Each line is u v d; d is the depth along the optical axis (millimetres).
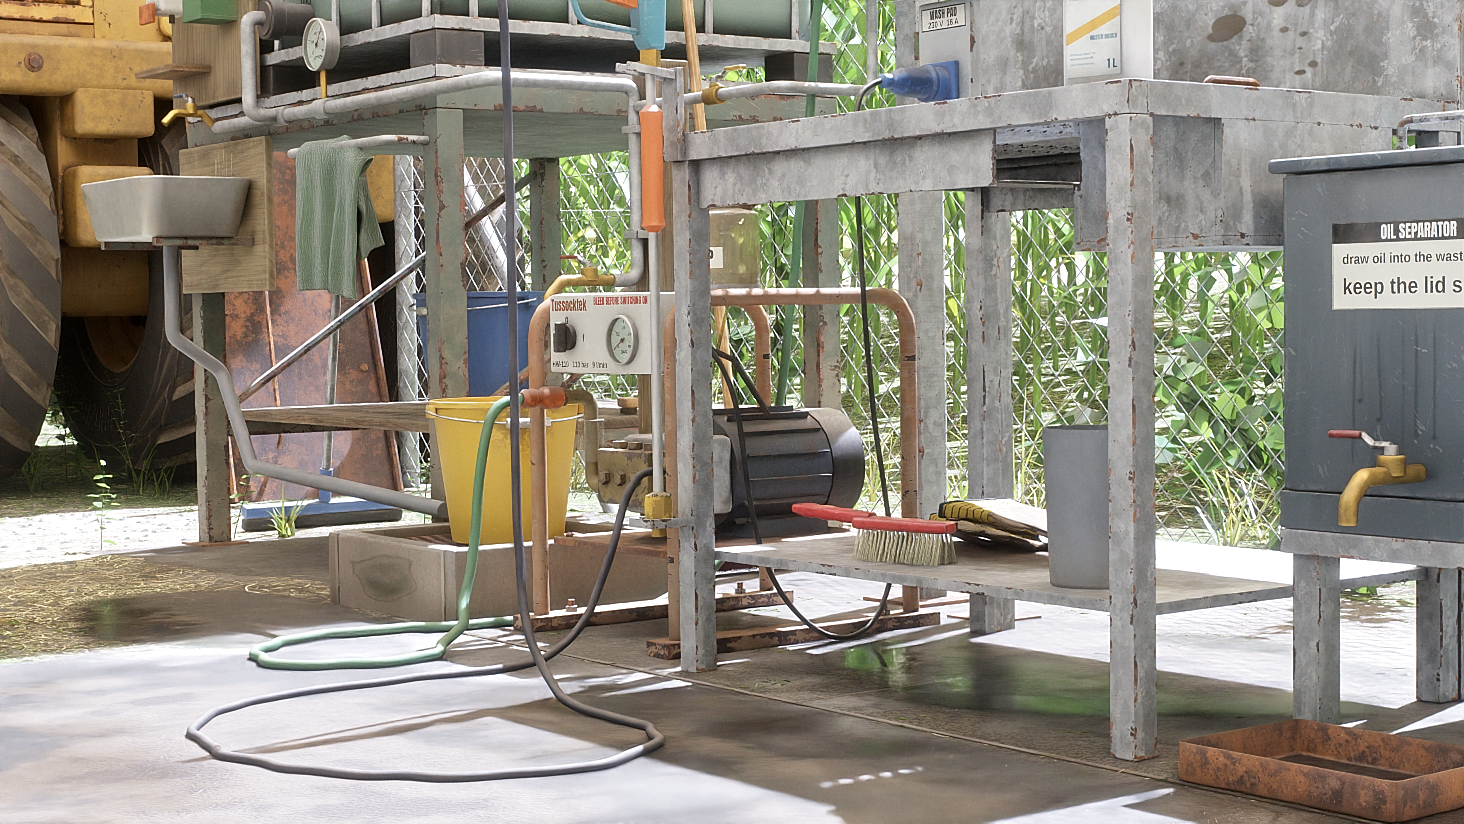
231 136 5172
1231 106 2726
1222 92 2716
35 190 6675
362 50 4764
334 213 4594
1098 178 2884
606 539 3796
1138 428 2647
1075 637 3650
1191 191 2760
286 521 5502
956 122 2861
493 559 3922
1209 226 2739
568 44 4722
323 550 5218
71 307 7250
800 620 3921
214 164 5200
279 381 6831
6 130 6672
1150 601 2668
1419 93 3036
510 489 4099
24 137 6700
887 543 3180
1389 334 2586
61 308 6732
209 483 5367
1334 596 2712
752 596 4093
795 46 4922
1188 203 2765
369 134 5029
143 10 5198
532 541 3854
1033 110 2749
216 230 4978
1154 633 2674
